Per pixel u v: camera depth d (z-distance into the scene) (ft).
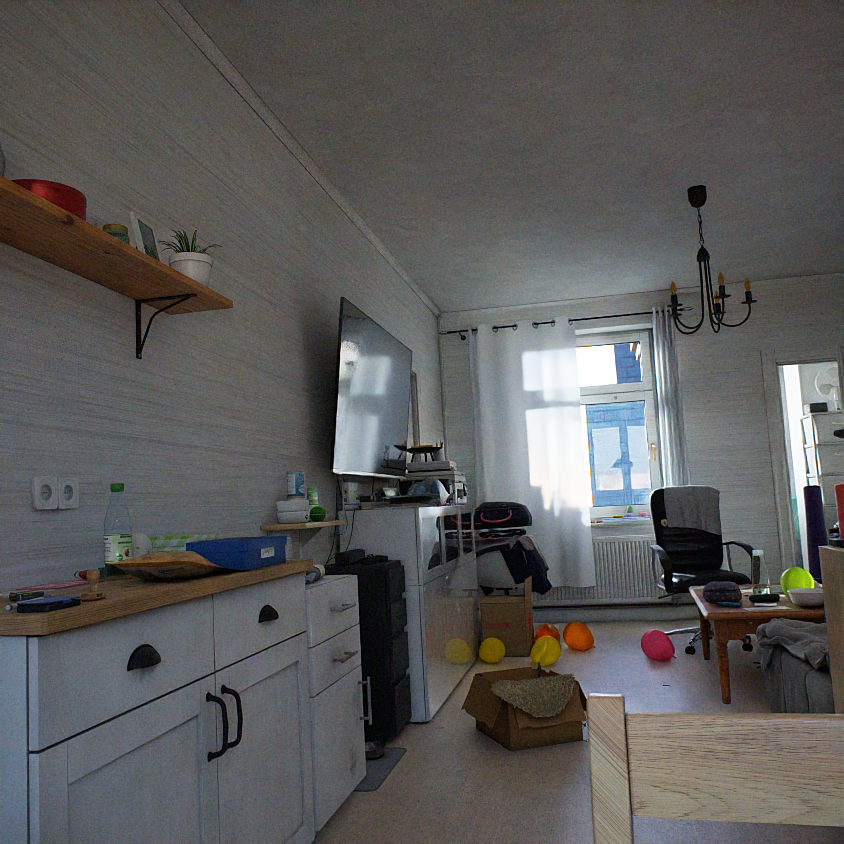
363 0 9.157
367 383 13.898
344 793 8.905
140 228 7.446
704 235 18.192
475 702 11.888
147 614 5.176
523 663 17.150
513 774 10.164
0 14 6.287
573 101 11.747
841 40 10.478
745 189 15.531
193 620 5.750
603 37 10.145
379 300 17.468
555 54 10.479
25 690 4.139
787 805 1.919
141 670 5.061
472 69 10.739
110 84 7.750
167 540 7.385
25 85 6.522
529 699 11.099
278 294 11.668
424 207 15.609
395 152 13.128
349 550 12.770
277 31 9.659
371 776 10.345
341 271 14.841
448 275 20.303
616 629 20.912
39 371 6.443
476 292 22.071
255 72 10.530
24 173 6.436
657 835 8.097
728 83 11.450
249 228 10.807
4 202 5.367
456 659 15.338
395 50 10.197
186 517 8.581
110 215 7.591
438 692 13.518
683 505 18.908
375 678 11.874
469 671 16.622
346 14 9.400
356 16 9.448
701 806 1.970
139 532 7.680
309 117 11.811
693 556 18.708
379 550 13.149
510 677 12.590
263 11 9.259
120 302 7.651
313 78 10.753
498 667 16.871
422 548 13.132
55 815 4.184
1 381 6.014
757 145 13.568
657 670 15.751
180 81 9.170
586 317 23.362
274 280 11.555
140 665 4.949
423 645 12.857
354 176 13.987
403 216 16.032
